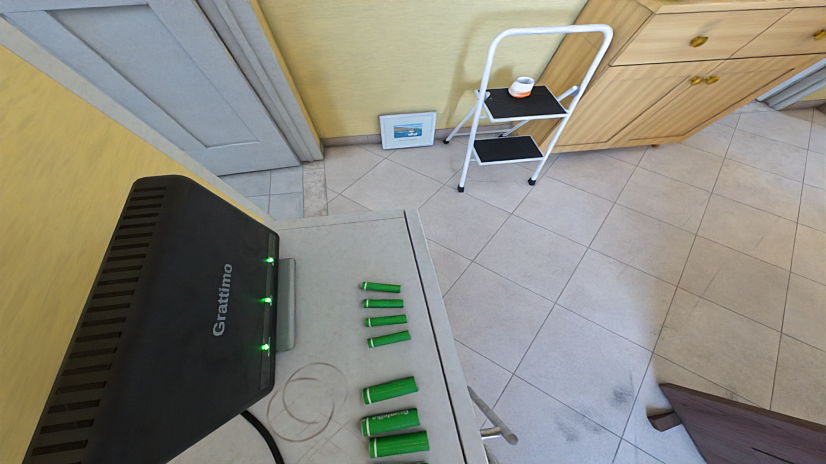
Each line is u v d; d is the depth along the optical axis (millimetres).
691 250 1189
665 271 1136
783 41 850
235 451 208
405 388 220
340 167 1411
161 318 124
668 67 896
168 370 122
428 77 1121
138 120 284
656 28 748
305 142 1280
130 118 275
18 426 157
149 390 112
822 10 759
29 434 161
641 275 1126
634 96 1026
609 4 824
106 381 103
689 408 824
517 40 1008
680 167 1445
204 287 156
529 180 1359
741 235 1232
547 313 1040
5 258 165
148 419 109
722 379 933
